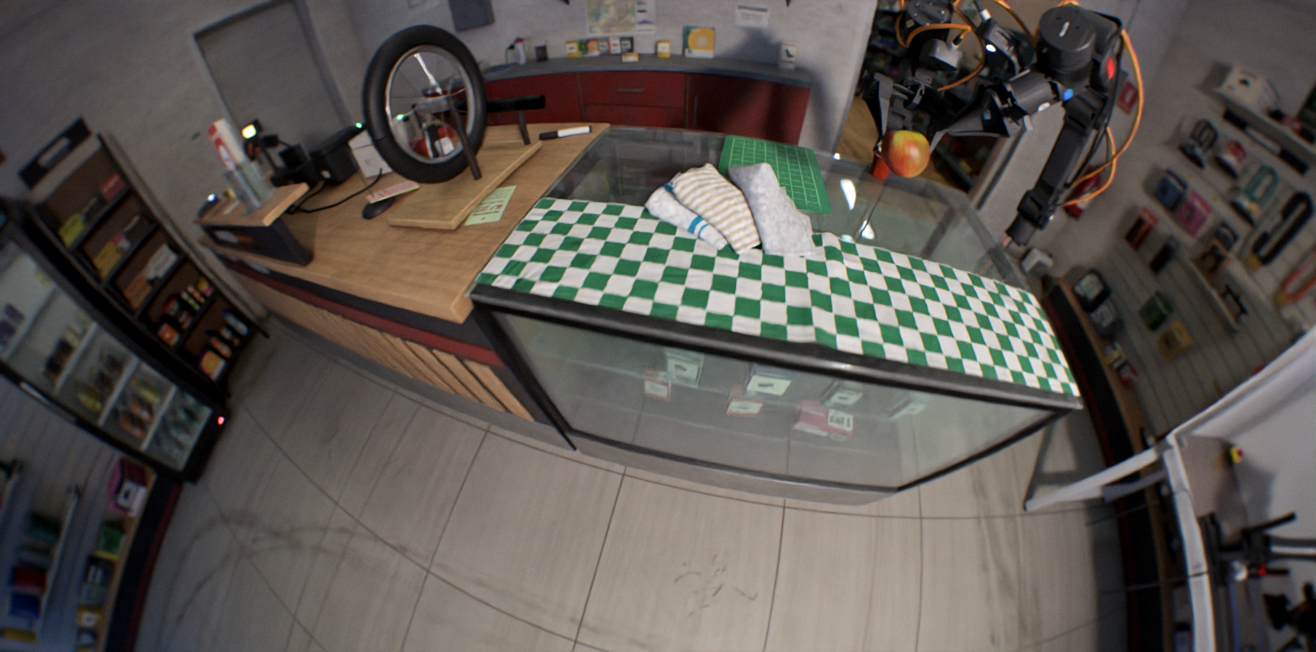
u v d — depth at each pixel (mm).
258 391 1220
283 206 389
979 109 250
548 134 728
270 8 872
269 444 1036
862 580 830
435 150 542
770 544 946
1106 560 525
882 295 402
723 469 802
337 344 1039
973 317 375
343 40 1560
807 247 451
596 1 1496
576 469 1122
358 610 693
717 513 1022
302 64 1382
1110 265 1068
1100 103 189
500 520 992
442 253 472
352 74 1799
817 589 834
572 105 1718
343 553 817
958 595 714
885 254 457
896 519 945
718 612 817
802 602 813
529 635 756
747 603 829
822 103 1702
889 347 350
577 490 1075
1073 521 723
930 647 622
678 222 472
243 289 1382
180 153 669
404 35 334
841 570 863
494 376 642
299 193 416
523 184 596
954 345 348
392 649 635
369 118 346
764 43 1523
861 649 679
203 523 647
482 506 1018
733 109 1554
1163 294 633
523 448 1165
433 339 589
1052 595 564
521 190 581
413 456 1112
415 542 904
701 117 1632
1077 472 859
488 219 522
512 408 805
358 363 1171
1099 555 560
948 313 381
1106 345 1037
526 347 658
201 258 1004
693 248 459
